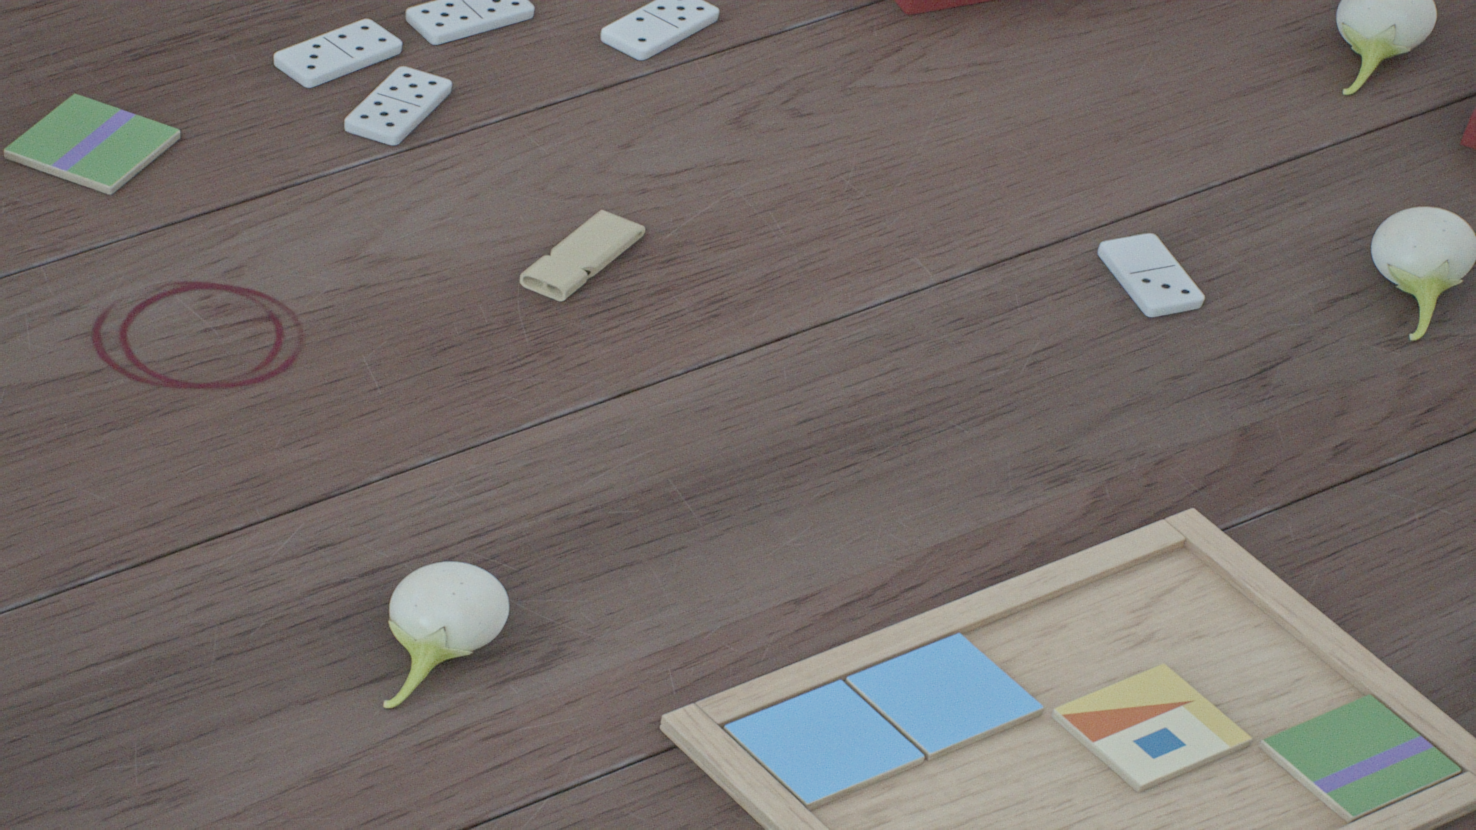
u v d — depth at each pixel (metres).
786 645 1.482
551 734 1.442
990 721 1.449
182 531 1.501
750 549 1.516
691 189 1.663
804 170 1.677
